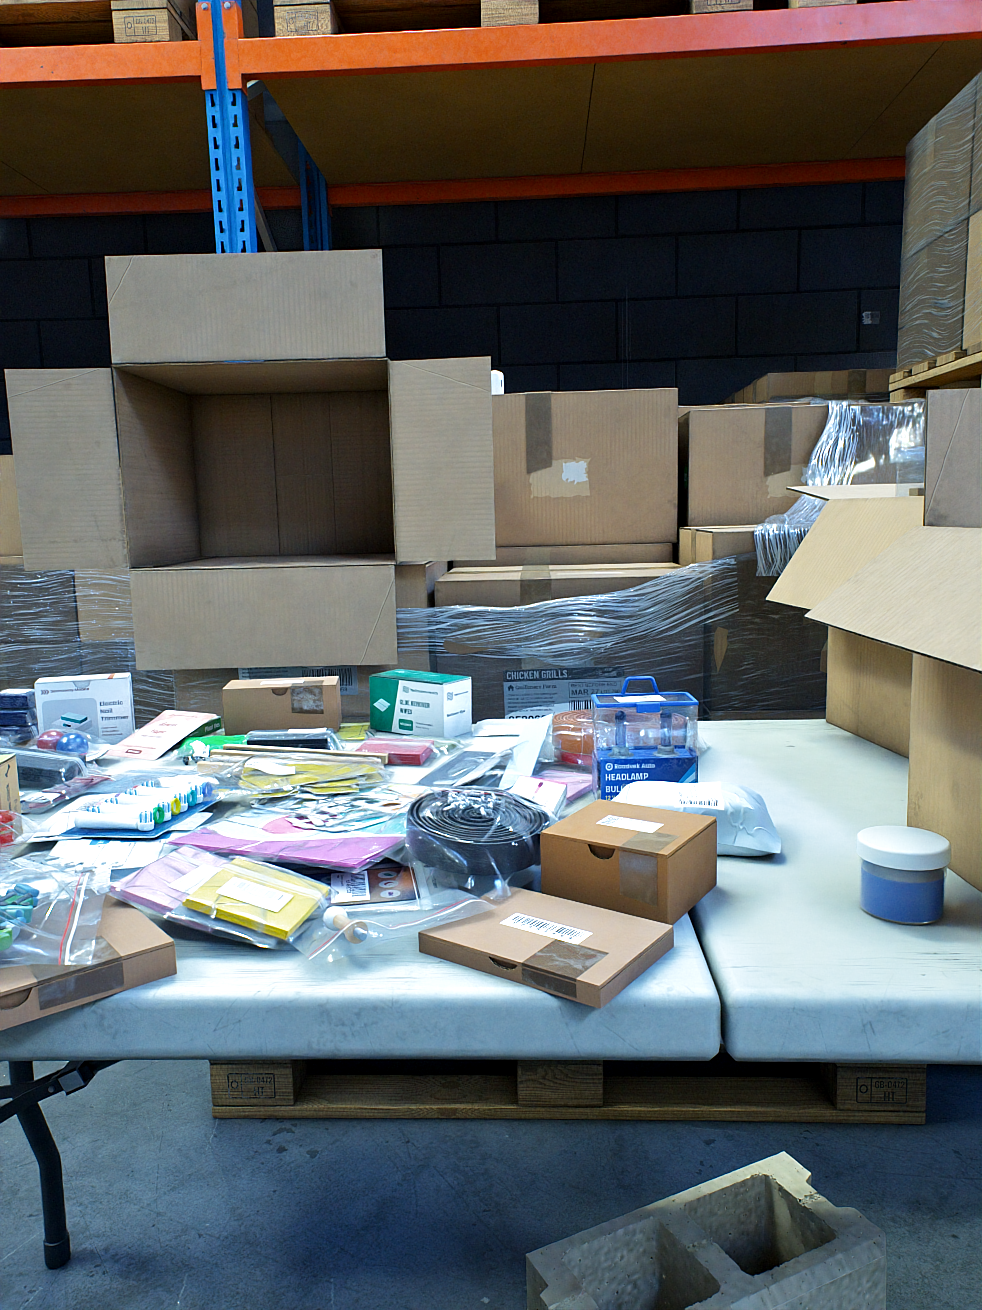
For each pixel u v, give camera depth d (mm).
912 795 833
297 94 2793
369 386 1770
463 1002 596
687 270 3751
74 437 1487
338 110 2908
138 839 858
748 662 1537
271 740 1159
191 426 1838
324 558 1709
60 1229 1393
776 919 690
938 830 790
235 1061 1701
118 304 1462
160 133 3055
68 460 1492
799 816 913
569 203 3737
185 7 2742
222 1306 1318
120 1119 1727
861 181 3499
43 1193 1381
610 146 3251
